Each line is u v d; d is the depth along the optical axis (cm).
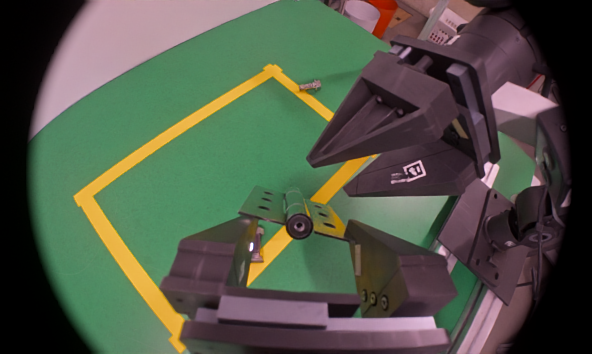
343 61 64.4
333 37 68.8
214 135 48.6
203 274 9.4
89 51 43.0
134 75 53.0
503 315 112.3
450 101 11.8
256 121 51.6
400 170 19.4
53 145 42.5
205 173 44.7
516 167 57.0
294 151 49.5
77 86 45.7
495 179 54.0
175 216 40.5
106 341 30.3
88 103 48.0
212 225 40.8
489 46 12.8
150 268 36.3
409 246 12.5
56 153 41.9
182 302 9.2
